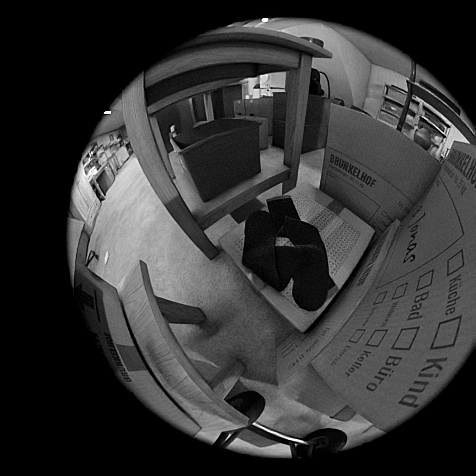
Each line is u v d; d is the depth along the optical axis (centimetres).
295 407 24.4
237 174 46.4
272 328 44.8
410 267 12.2
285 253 33.7
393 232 29.0
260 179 51.5
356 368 7.1
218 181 42.3
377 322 10.9
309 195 48.0
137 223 65.7
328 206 45.3
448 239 6.7
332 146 34.6
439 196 11.5
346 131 27.2
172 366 9.6
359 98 172.0
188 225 37.3
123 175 134.6
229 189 47.8
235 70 22.7
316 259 33.8
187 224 36.7
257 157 47.2
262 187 54.5
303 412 22.3
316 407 9.5
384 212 36.4
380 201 35.1
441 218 9.4
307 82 25.7
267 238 37.0
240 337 41.8
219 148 33.1
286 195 46.5
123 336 5.9
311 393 11.5
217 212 45.4
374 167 29.1
